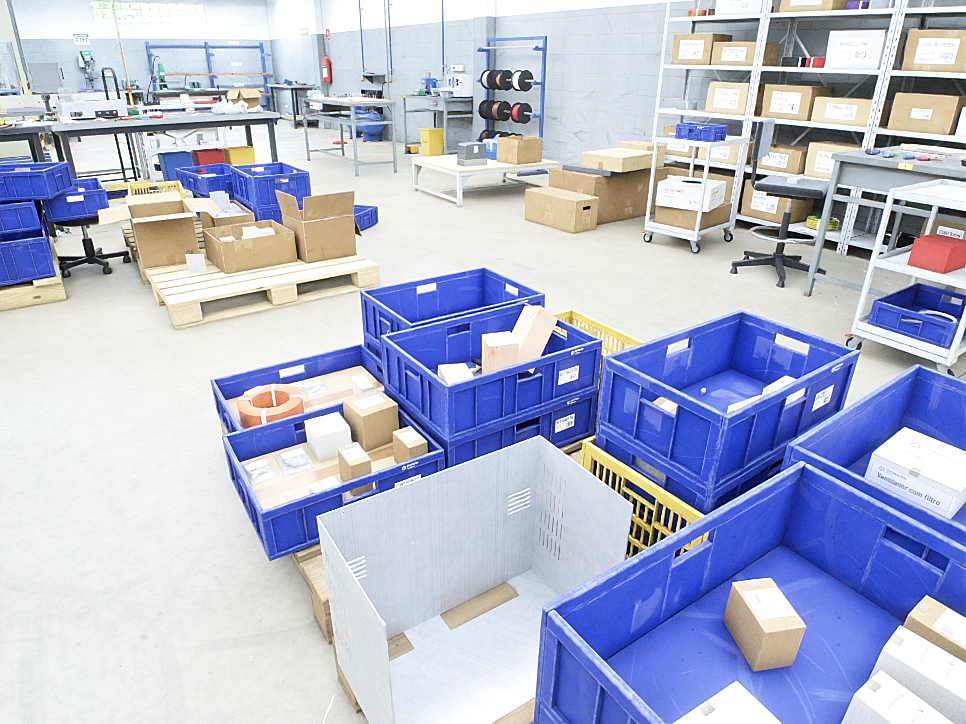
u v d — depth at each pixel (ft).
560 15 23.331
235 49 48.141
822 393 4.498
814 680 2.734
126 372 8.999
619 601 2.712
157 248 12.003
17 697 4.299
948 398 4.338
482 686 3.964
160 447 7.245
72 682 4.429
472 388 5.486
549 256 14.655
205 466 6.917
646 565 2.727
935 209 9.918
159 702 4.312
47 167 12.294
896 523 2.955
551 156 25.690
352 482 5.083
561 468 4.238
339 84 40.676
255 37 48.647
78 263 13.226
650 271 13.677
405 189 22.338
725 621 3.012
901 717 2.290
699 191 14.600
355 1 36.194
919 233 15.238
